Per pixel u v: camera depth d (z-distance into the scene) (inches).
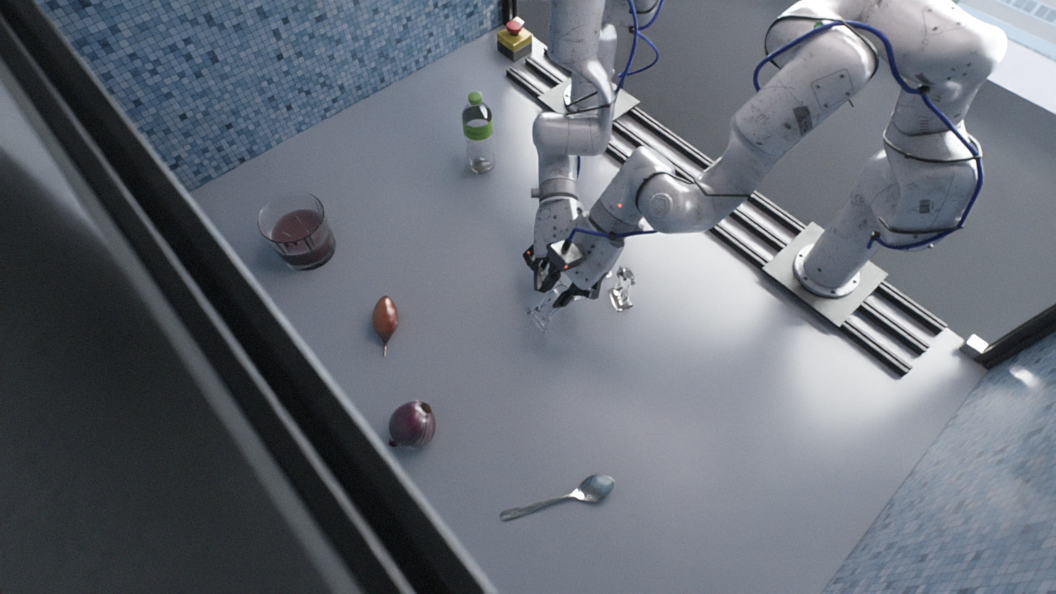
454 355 43.15
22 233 29.46
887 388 42.18
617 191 34.64
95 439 20.60
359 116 56.15
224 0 42.74
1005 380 38.04
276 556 30.46
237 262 9.31
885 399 41.74
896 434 40.42
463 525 37.02
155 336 40.30
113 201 9.90
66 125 10.81
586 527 37.04
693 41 72.43
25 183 37.25
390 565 7.06
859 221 39.07
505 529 36.92
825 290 44.77
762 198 50.33
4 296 22.09
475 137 48.23
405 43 56.42
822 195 71.05
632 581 35.47
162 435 27.32
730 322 44.85
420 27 56.42
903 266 68.19
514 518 37.24
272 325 8.70
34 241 30.34
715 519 37.38
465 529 36.90
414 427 37.32
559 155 41.92
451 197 51.03
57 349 23.13
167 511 21.90
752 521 37.34
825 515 37.59
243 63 46.75
